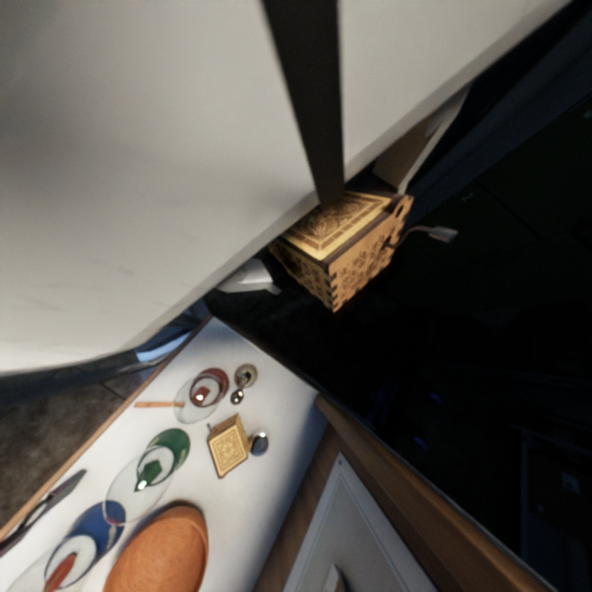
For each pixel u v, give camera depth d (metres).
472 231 0.792
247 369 0.303
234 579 0.241
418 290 1.276
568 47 0.576
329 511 0.218
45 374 0.820
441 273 1.055
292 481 0.293
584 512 1.069
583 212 0.572
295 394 0.335
